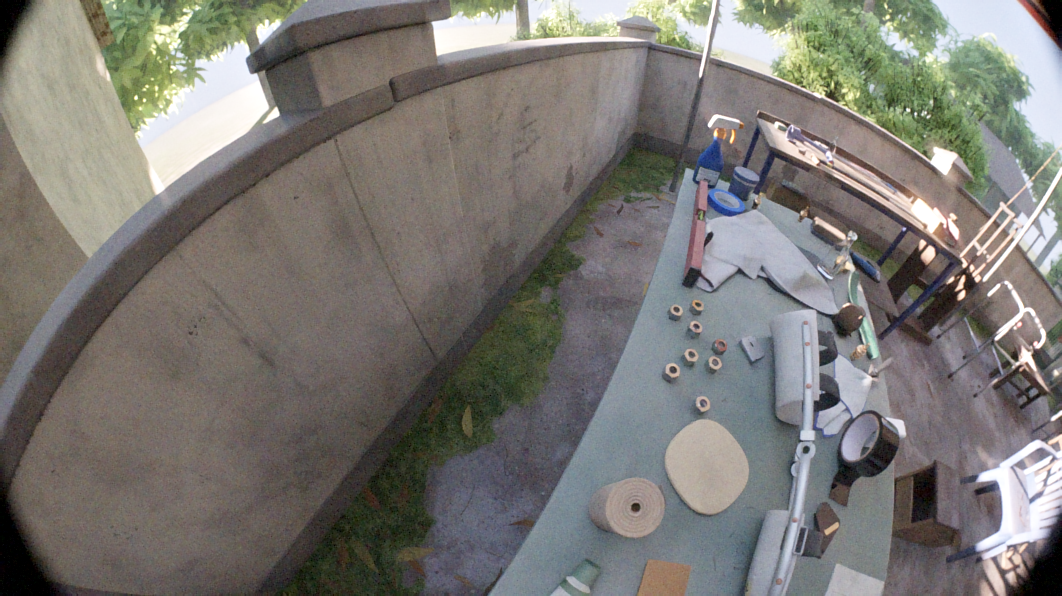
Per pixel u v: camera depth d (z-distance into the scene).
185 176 0.287
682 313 0.492
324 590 0.548
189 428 0.287
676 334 0.463
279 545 0.501
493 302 1.308
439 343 1.031
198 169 0.294
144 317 0.208
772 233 0.649
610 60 1.445
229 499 0.361
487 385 1.175
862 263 1.314
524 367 1.232
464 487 0.894
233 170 0.287
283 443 0.512
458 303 1.053
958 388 0.751
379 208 0.599
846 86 2.154
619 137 2.239
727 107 2.067
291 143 0.358
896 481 0.571
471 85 0.681
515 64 0.769
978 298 1.008
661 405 0.382
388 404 0.874
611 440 0.353
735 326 0.468
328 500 0.687
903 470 0.620
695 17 9.382
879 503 0.200
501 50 0.704
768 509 0.258
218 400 0.349
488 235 1.069
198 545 0.253
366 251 0.615
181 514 0.236
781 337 0.373
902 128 1.784
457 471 0.934
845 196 1.828
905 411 0.825
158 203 0.230
